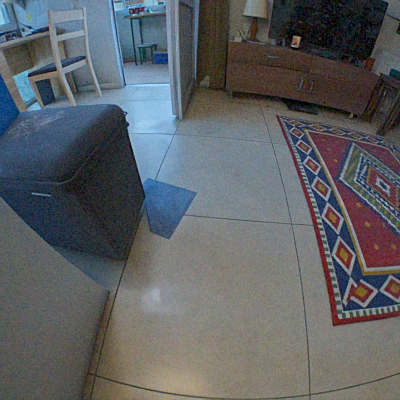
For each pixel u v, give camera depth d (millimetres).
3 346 173
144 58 2802
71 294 365
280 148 1108
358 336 456
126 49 2764
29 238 257
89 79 1763
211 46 1395
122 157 523
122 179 539
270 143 1138
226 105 1501
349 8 942
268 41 1416
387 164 1095
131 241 678
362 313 499
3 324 184
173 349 455
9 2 916
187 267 625
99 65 1649
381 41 1160
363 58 1213
